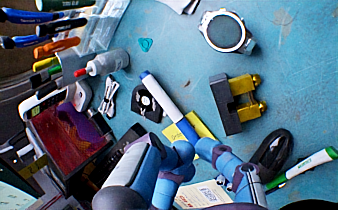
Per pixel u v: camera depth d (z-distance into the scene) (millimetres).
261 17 163
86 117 403
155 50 250
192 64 233
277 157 191
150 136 92
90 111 366
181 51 233
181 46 229
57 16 181
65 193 443
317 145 180
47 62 246
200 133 265
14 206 323
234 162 111
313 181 201
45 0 122
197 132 267
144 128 329
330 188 190
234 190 101
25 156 334
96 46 301
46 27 148
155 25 232
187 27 214
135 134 311
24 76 428
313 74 154
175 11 210
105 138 400
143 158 71
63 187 386
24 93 448
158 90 247
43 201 661
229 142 256
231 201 309
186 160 122
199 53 222
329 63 138
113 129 379
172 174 121
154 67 263
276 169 197
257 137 231
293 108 187
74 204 767
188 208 386
